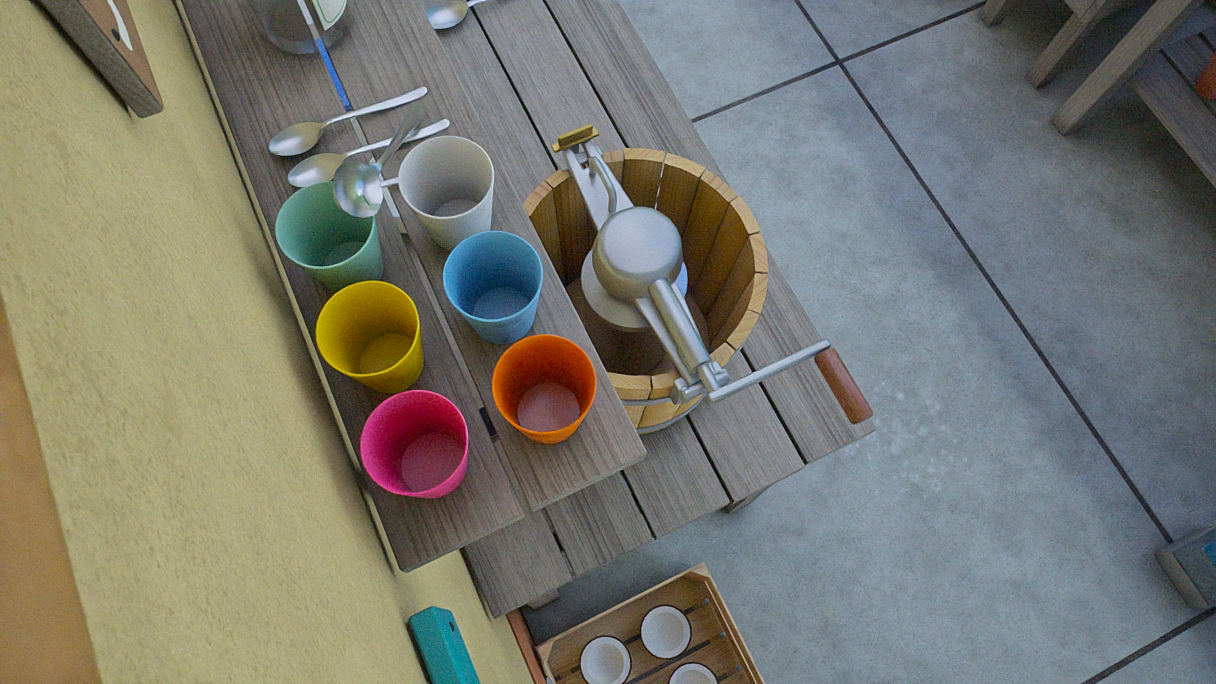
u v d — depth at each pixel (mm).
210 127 645
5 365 103
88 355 254
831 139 2258
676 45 2352
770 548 1878
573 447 606
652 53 2340
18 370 108
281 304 613
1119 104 2321
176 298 367
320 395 608
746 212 984
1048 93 2328
